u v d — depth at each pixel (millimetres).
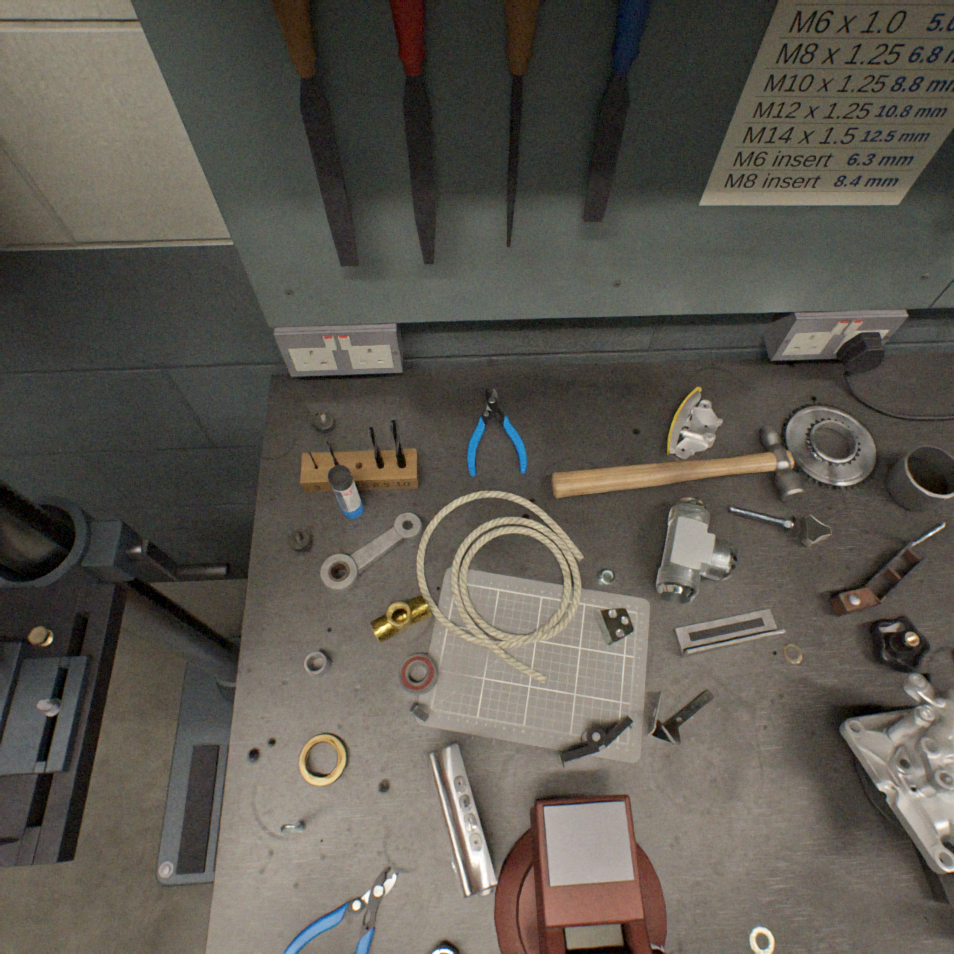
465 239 694
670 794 684
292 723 708
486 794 681
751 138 603
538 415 891
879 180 652
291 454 856
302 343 814
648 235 703
